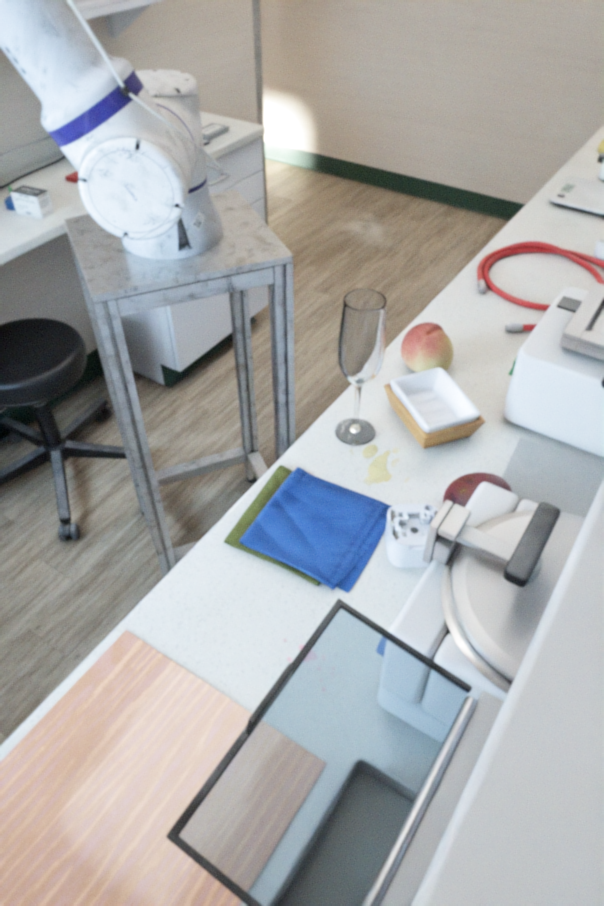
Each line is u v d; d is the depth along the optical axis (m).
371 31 3.301
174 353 2.294
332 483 0.856
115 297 1.158
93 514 1.992
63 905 0.520
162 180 0.956
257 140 2.202
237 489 2.070
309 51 3.545
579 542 0.140
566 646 0.121
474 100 3.228
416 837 0.338
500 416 0.960
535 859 0.096
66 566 1.852
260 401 2.383
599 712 0.112
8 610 1.747
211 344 2.440
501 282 1.241
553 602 0.129
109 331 1.205
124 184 0.959
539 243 1.313
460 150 3.415
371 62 3.396
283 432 1.554
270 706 0.366
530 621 0.524
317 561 0.760
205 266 1.214
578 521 0.600
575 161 1.698
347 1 3.277
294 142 3.938
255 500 0.826
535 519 0.541
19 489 2.064
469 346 1.088
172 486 2.078
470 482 0.773
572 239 1.373
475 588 0.547
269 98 3.852
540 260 1.305
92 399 2.387
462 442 0.919
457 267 3.110
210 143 2.053
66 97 0.891
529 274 1.264
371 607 0.726
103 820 0.566
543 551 0.575
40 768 0.597
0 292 2.000
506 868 0.095
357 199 3.666
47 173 1.875
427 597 0.561
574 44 2.854
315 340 2.664
